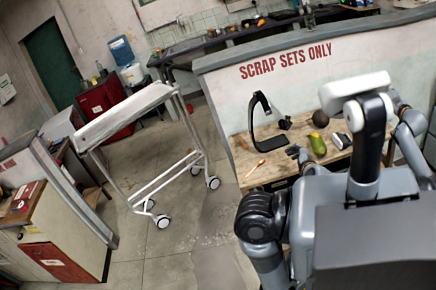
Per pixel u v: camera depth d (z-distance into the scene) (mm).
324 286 257
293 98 1227
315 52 1092
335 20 3074
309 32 1070
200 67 1104
